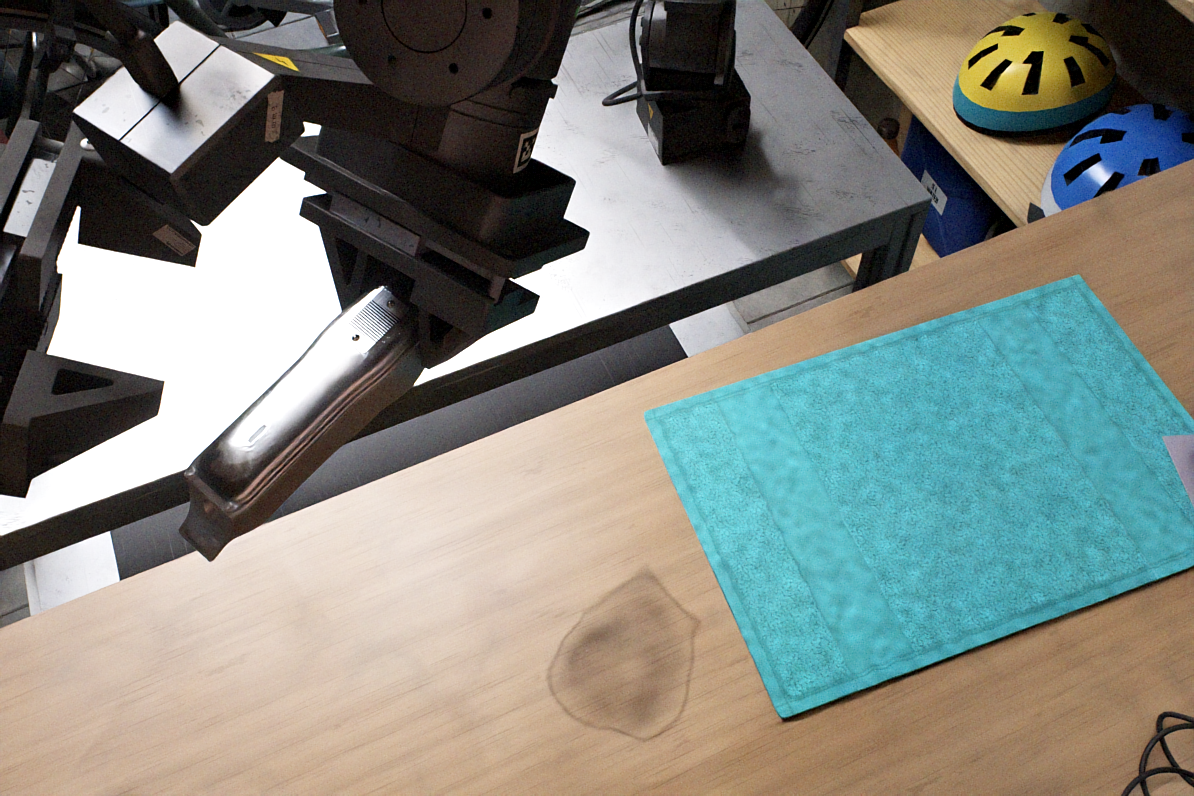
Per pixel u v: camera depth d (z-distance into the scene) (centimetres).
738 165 112.8
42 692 64.3
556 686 63.7
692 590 66.9
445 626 66.0
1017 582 66.2
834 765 60.8
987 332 77.0
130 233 42.3
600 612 66.2
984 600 65.6
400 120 35.2
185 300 104.4
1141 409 73.1
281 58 31.1
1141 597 65.9
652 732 62.1
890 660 63.7
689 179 111.9
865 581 66.6
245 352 100.7
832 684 63.0
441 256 40.1
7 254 36.4
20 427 34.7
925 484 70.2
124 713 63.5
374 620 66.3
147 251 43.1
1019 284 79.9
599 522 69.7
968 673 63.5
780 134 115.3
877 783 60.1
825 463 71.3
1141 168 136.0
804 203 109.5
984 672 63.5
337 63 33.8
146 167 27.7
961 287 79.9
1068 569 66.6
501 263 37.4
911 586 66.3
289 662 65.0
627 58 122.9
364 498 71.1
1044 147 138.5
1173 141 121.9
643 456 72.4
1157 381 74.3
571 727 62.3
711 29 97.4
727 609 66.1
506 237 38.6
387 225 39.2
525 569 68.0
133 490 93.0
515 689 63.7
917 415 73.2
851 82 210.5
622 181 111.9
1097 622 65.1
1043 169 136.3
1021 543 67.7
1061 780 60.0
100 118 28.3
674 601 66.5
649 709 62.8
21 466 36.3
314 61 32.7
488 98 37.3
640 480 71.4
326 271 106.0
